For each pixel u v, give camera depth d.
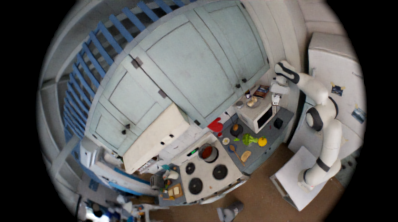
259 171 1.109
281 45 0.371
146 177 2.653
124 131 0.443
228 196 1.078
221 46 0.445
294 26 0.179
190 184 0.873
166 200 0.787
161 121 0.499
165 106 0.500
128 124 0.455
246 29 0.430
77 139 0.633
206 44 0.425
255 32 0.446
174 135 0.463
